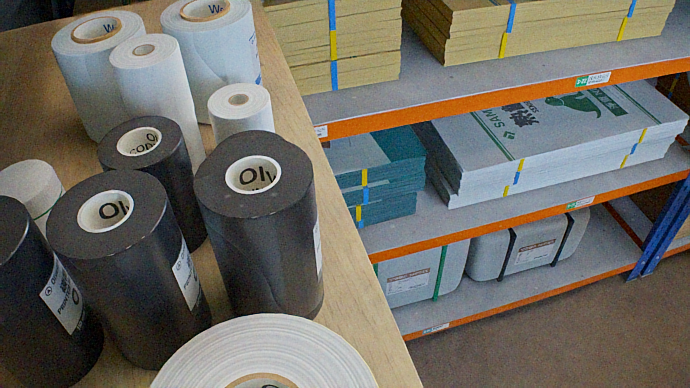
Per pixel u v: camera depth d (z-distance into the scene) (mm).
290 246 262
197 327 300
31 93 529
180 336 287
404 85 1119
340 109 1061
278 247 258
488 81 1125
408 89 1108
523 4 1102
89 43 400
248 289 282
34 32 638
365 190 1311
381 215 1429
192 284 285
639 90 1603
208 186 256
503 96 1123
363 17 1019
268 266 266
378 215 1392
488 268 1813
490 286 1873
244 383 229
